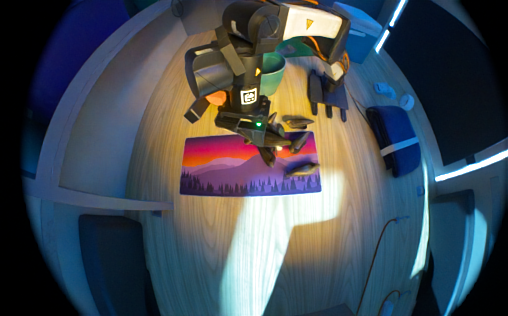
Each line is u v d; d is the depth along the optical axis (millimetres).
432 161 522
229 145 548
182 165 524
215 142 553
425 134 579
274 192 487
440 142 444
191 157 534
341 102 584
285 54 737
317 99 587
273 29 131
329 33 209
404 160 435
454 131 323
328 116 571
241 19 115
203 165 523
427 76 450
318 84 620
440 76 341
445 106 365
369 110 563
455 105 285
